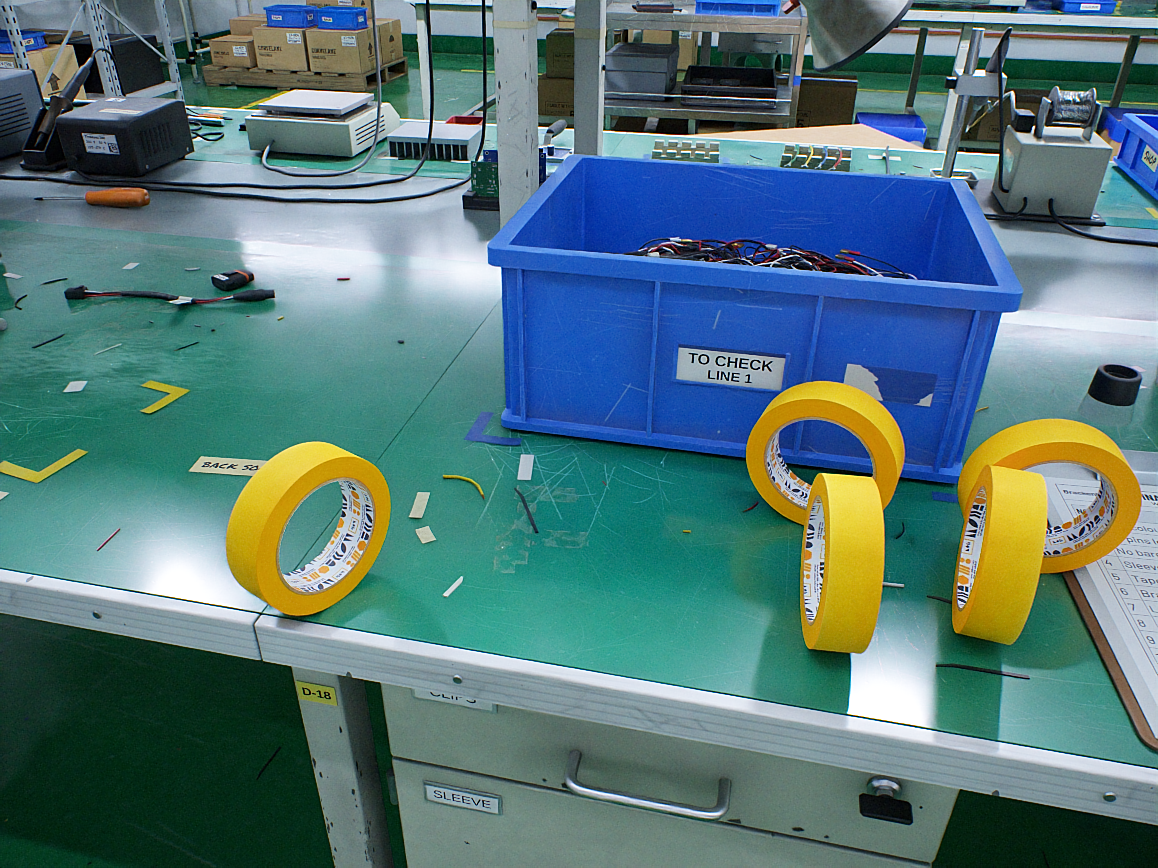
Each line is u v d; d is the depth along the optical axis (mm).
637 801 629
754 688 543
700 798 662
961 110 1288
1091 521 625
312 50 6029
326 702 697
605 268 695
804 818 648
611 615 596
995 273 667
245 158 1583
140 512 690
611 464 753
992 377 892
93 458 754
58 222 1281
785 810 648
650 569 637
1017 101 4567
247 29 6448
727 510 698
